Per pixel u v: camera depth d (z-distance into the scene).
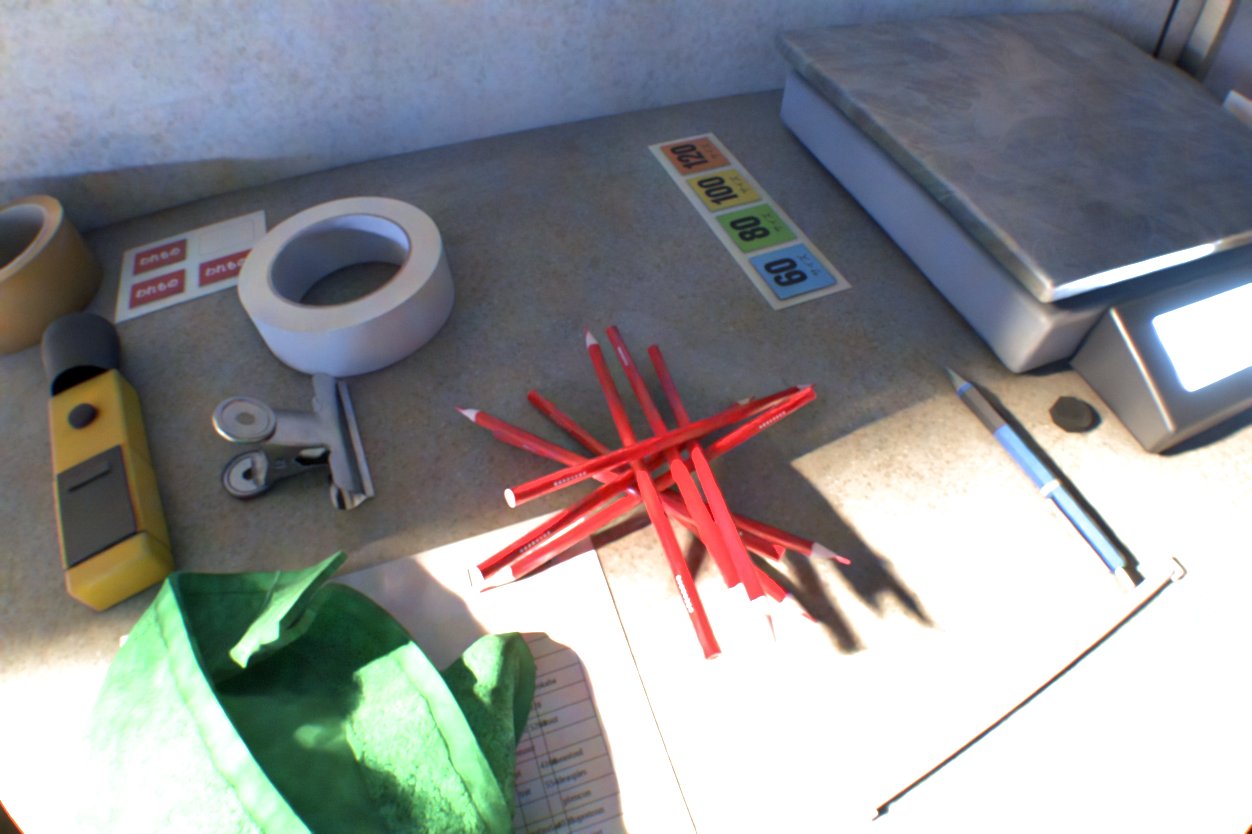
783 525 0.293
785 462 0.313
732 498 0.301
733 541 0.243
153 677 0.213
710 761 0.233
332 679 0.239
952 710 0.244
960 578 0.278
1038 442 0.322
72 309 0.365
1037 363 0.336
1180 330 0.310
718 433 0.323
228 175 0.439
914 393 0.341
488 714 0.219
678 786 0.228
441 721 0.212
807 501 0.301
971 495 0.303
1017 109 0.388
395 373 0.344
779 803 0.224
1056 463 0.315
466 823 0.193
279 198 0.441
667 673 0.253
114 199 0.418
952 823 0.218
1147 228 0.317
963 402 0.338
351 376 0.343
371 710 0.219
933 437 0.324
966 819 0.219
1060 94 0.406
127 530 0.256
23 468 0.302
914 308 0.380
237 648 0.221
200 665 0.210
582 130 0.495
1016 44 0.453
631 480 0.272
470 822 0.193
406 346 0.346
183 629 0.223
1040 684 0.243
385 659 0.240
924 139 0.359
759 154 0.478
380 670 0.237
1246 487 0.305
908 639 0.261
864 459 0.315
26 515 0.286
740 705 0.246
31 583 0.265
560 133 0.492
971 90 0.400
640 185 0.451
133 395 0.321
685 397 0.337
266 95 0.408
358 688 0.233
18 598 0.259
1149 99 0.413
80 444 0.284
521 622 0.264
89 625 0.255
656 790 0.226
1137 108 0.402
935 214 0.363
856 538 0.289
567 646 0.258
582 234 0.417
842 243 0.416
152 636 0.225
